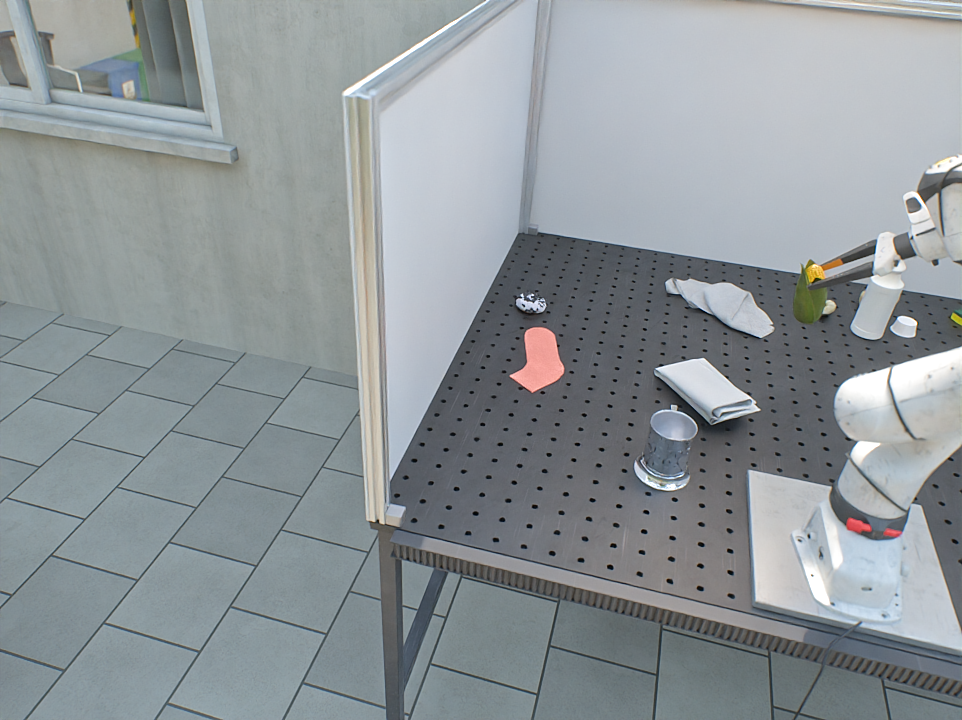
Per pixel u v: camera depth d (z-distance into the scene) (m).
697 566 1.290
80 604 2.077
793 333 1.938
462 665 1.985
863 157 1.995
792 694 1.966
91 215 2.917
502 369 1.739
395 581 1.434
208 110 2.564
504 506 1.383
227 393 2.877
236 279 2.900
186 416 2.754
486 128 1.651
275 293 2.886
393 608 1.485
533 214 2.332
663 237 2.265
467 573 1.305
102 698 1.859
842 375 1.792
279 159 2.550
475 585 2.199
